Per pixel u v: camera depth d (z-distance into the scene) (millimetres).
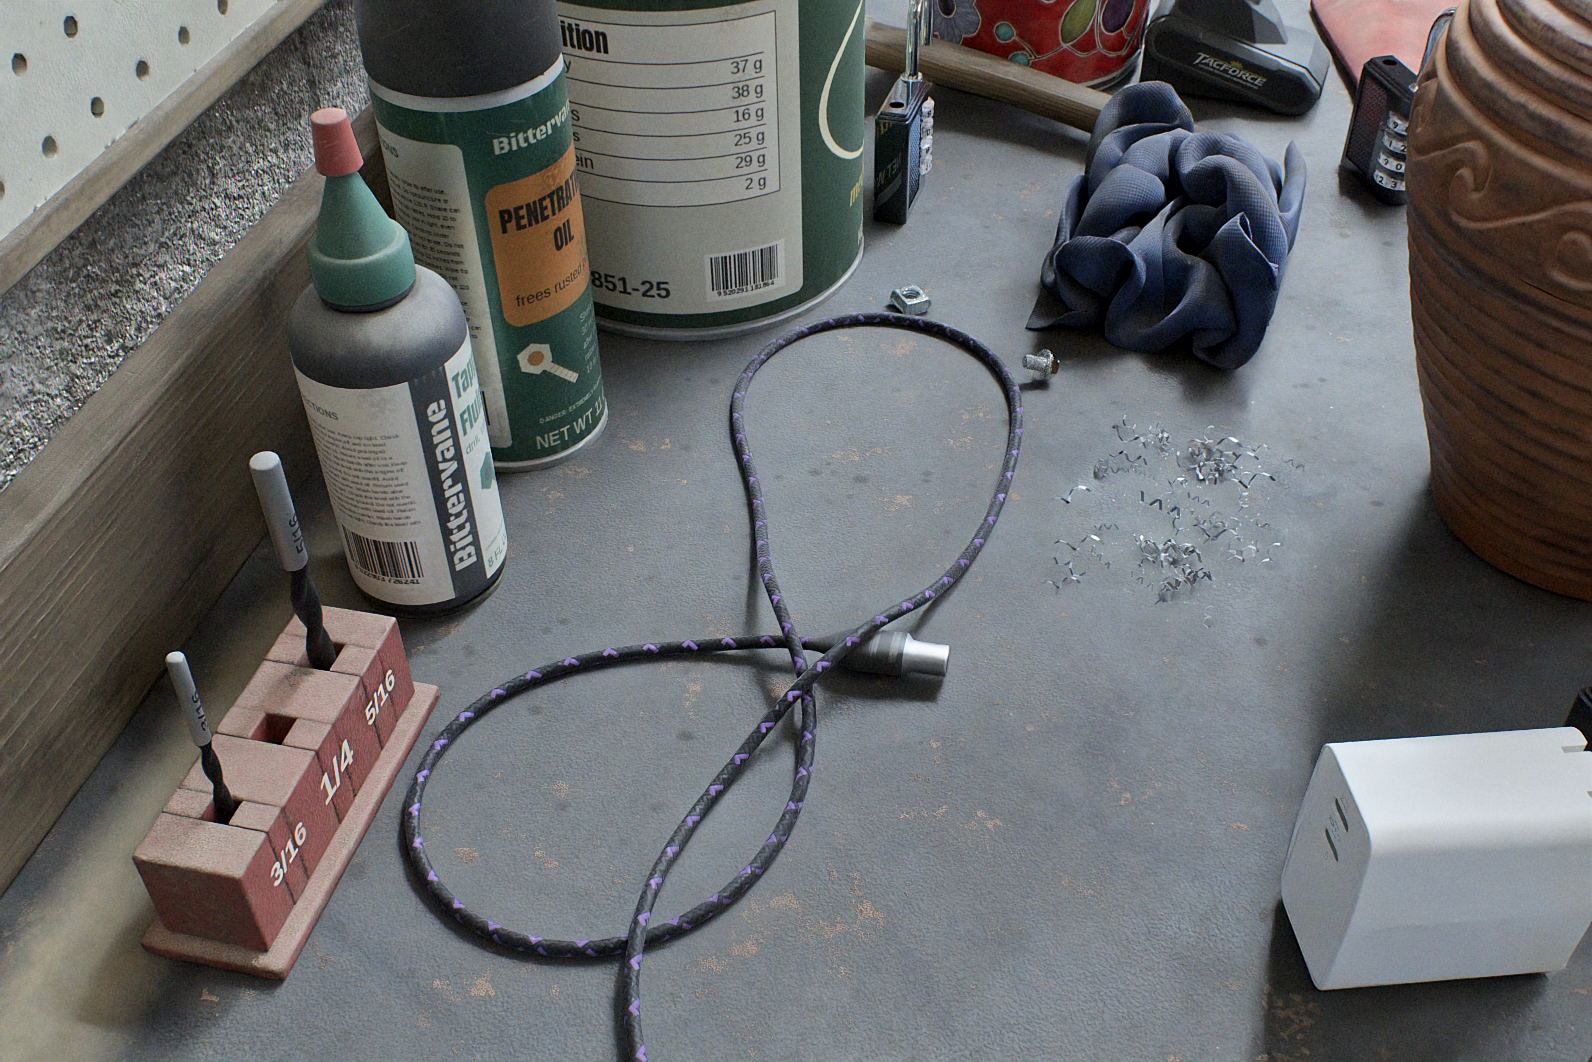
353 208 457
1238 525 572
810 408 628
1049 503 583
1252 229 628
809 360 653
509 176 523
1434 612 537
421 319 476
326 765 454
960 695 512
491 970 438
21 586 446
